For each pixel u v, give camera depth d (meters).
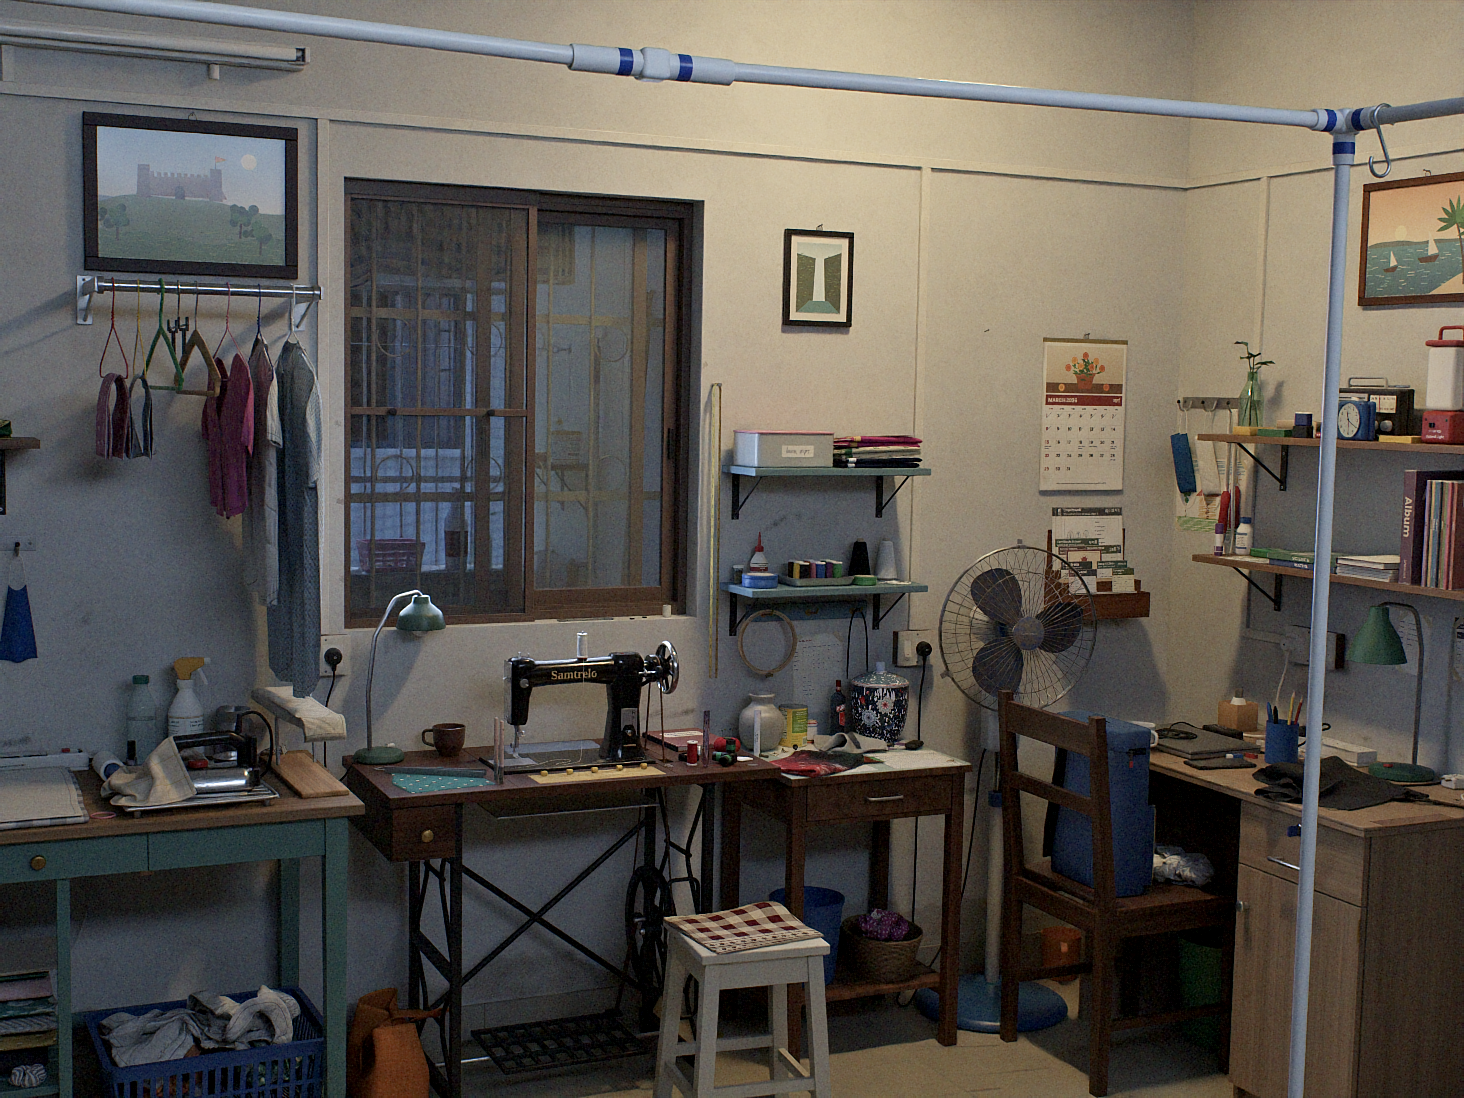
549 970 4.501
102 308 3.918
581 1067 4.326
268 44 3.974
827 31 4.583
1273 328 4.785
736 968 3.814
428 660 4.297
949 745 4.935
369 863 4.282
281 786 3.790
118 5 1.337
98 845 3.467
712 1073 3.796
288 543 3.928
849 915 4.852
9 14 3.787
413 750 4.302
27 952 3.703
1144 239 5.051
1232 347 4.934
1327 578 1.878
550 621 4.454
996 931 4.768
